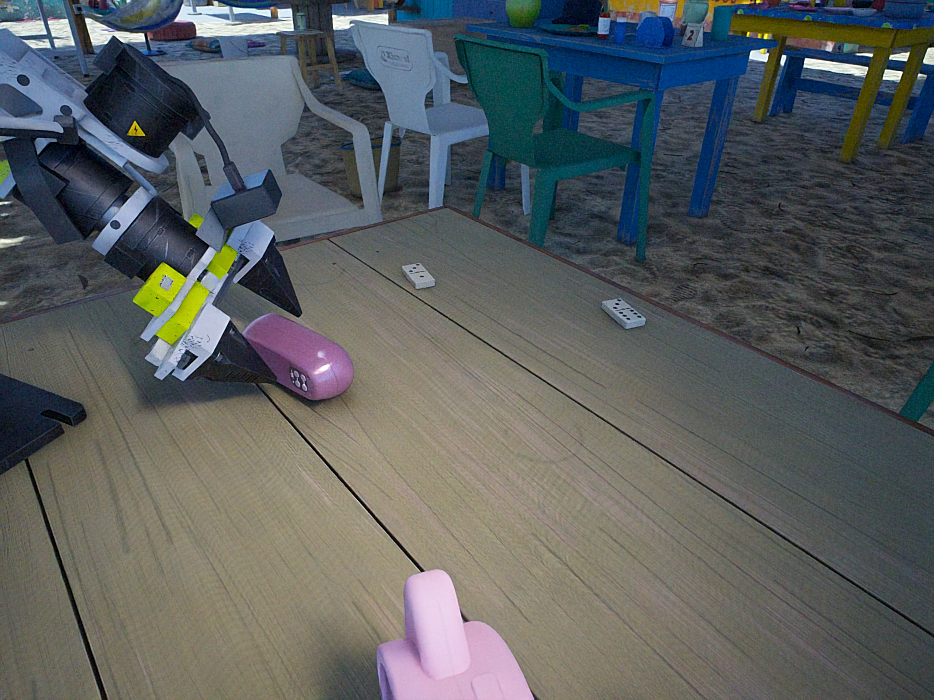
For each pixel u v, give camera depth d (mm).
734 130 4399
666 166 3678
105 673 341
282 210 1828
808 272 2515
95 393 547
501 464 481
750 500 453
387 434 508
